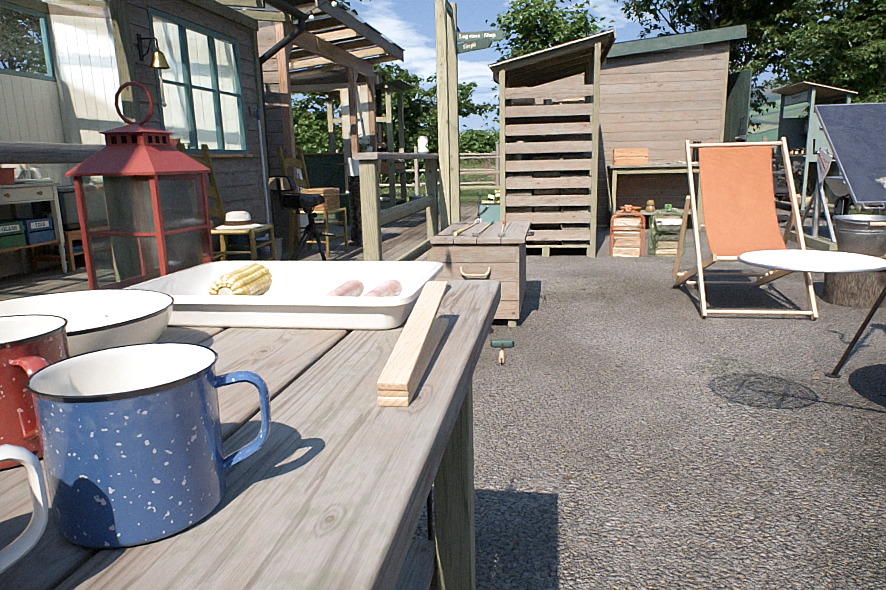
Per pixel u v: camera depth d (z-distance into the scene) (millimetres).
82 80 6234
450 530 971
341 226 9399
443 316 761
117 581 289
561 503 1754
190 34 5971
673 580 1427
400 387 482
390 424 453
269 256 5722
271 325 719
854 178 5881
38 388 321
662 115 8125
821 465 1933
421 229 8757
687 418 2297
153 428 305
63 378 344
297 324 714
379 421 459
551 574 1457
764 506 1717
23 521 340
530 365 2922
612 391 2577
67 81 6259
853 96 14893
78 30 6133
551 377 2757
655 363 2909
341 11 6994
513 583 1429
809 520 1647
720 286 4553
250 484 373
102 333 527
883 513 1672
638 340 3276
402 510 344
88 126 6323
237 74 5656
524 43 45303
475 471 1944
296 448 418
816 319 3603
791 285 4530
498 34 5829
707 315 3748
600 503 1749
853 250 3850
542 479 1886
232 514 342
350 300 681
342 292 788
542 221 5988
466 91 17940
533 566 1487
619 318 3727
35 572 297
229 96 6037
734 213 4004
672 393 2540
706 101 8011
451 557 981
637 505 1735
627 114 8187
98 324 674
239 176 5690
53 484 311
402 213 3724
